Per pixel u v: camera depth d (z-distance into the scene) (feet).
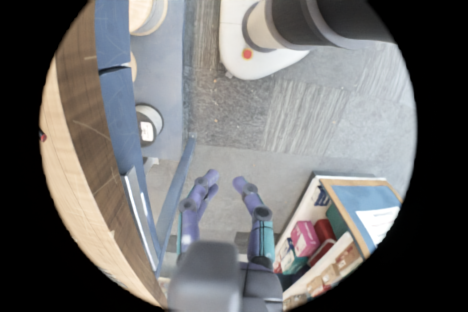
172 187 2.334
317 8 0.528
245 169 4.049
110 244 0.492
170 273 7.097
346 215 2.756
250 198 0.395
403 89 3.102
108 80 0.594
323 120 3.458
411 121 3.475
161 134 2.834
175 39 2.164
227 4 1.822
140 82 2.422
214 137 3.626
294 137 3.644
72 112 0.299
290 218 4.848
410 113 3.372
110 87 0.613
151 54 2.244
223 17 1.893
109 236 0.467
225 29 1.951
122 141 0.750
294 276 4.890
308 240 3.883
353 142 3.727
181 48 2.219
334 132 3.596
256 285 0.211
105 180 0.433
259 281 0.217
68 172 0.342
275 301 0.199
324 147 3.778
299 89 3.152
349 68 2.952
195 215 0.329
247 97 3.219
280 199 4.569
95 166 0.388
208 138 3.637
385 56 2.807
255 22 1.340
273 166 4.014
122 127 0.738
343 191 3.351
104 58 0.549
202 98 3.221
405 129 3.582
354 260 2.420
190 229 0.295
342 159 3.955
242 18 1.890
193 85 3.104
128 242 0.579
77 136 0.320
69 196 0.383
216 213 4.820
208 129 3.534
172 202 2.112
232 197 4.502
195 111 3.343
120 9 0.575
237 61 2.120
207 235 5.383
